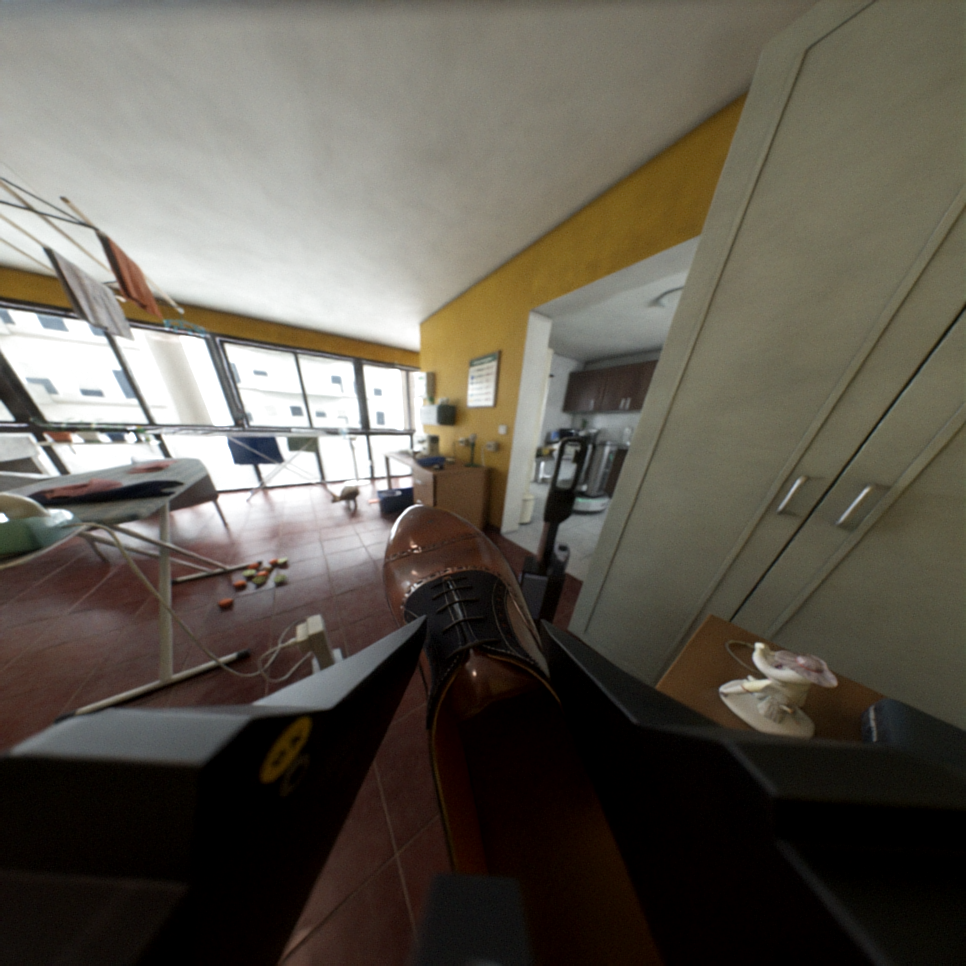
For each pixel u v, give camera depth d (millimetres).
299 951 440
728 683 337
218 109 812
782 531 523
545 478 4185
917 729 254
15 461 2070
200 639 1035
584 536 2172
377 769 673
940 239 348
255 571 1499
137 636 1036
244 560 1604
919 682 431
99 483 725
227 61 700
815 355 448
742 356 519
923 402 381
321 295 2026
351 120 826
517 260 1447
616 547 826
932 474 386
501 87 730
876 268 389
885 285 386
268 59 693
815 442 467
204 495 1942
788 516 513
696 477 621
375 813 598
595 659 70
